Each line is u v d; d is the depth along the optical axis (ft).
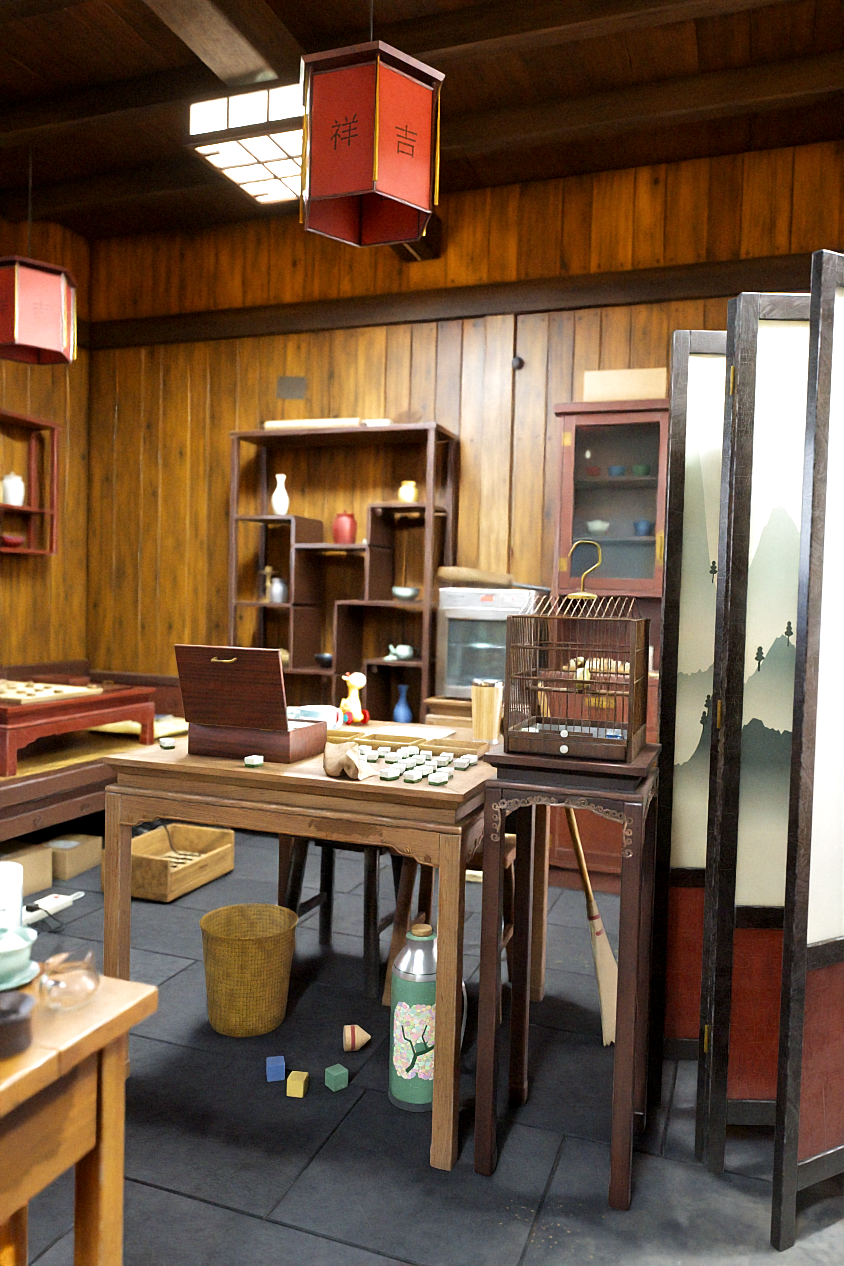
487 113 11.132
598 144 11.909
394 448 13.831
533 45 9.182
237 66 8.684
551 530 13.039
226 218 14.579
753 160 11.968
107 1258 3.762
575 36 9.018
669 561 6.548
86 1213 3.741
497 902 5.724
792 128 11.376
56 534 14.401
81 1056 3.421
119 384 15.545
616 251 12.612
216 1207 5.441
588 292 12.660
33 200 13.564
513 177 12.907
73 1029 3.467
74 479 15.515
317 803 6.157
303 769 6.398
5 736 10.427
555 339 12.942
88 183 13.211
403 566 13.837
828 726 5.207
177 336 14.999
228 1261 5.005
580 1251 5.158
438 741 7.455
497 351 13.160
